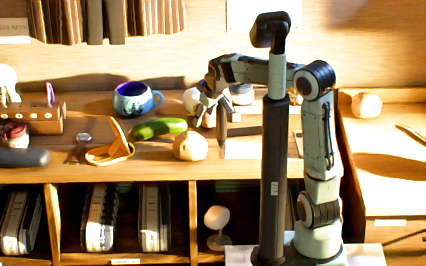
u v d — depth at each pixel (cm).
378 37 258.6
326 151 186.8
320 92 180.3
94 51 259.0
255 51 260.0
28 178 229.9
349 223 254.9
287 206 250.9
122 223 258.5
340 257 199.7
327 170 189.1
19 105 243.5
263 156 184.0
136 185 268.4
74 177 230.1
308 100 183.3
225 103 208.3
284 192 188.4
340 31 257.4
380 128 255.7
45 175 229.6
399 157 243.6
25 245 244.4
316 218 193.2
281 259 196.6
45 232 255.5
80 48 258.4
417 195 229.5
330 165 188.1
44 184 232.6
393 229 232.3
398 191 231.0
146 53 259.6
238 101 252.4
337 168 191.2
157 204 252.7
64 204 255.7
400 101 266.8
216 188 270.1
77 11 243.0
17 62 260.3
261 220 192.6
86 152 237.8
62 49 258.4
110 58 260.2
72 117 252.3
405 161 242.1
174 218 260.2
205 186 273.0
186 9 252.9
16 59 259.8
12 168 232.0
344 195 262.8
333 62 262.4
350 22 256.0
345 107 265.3
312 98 181.7
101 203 253.3
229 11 253.3
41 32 247.1
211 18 254.4
